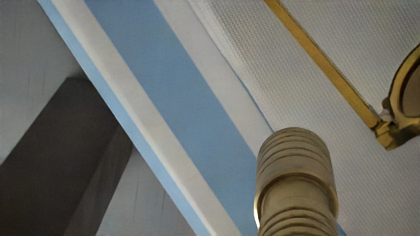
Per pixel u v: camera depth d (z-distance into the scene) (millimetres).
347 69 362
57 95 1235
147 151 386
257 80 367
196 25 365
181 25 365
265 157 171
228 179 385
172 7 363
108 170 1133
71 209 944
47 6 370
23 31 1290
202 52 368
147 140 384
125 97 378
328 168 166
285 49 362
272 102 369
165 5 363
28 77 1313
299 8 356
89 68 377
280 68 364
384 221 382
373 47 358
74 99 1229
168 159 385
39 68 1306
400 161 373
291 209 142
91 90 1267
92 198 1042
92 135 1126
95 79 378
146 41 369
